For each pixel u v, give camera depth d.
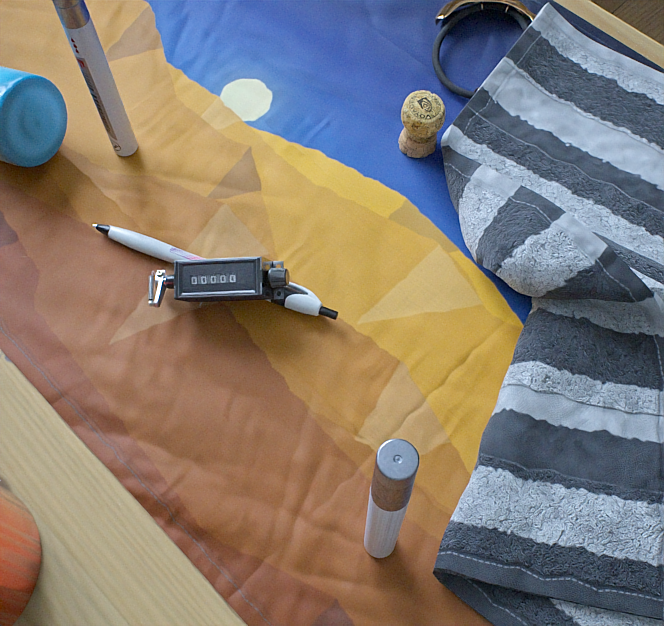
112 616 0.351
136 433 0.387
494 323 0.408
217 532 0.365
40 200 0.449
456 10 0.507
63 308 0.418
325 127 0.468
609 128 0.458
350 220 0.439
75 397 0.396
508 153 0.451
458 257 0.427
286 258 0.429
